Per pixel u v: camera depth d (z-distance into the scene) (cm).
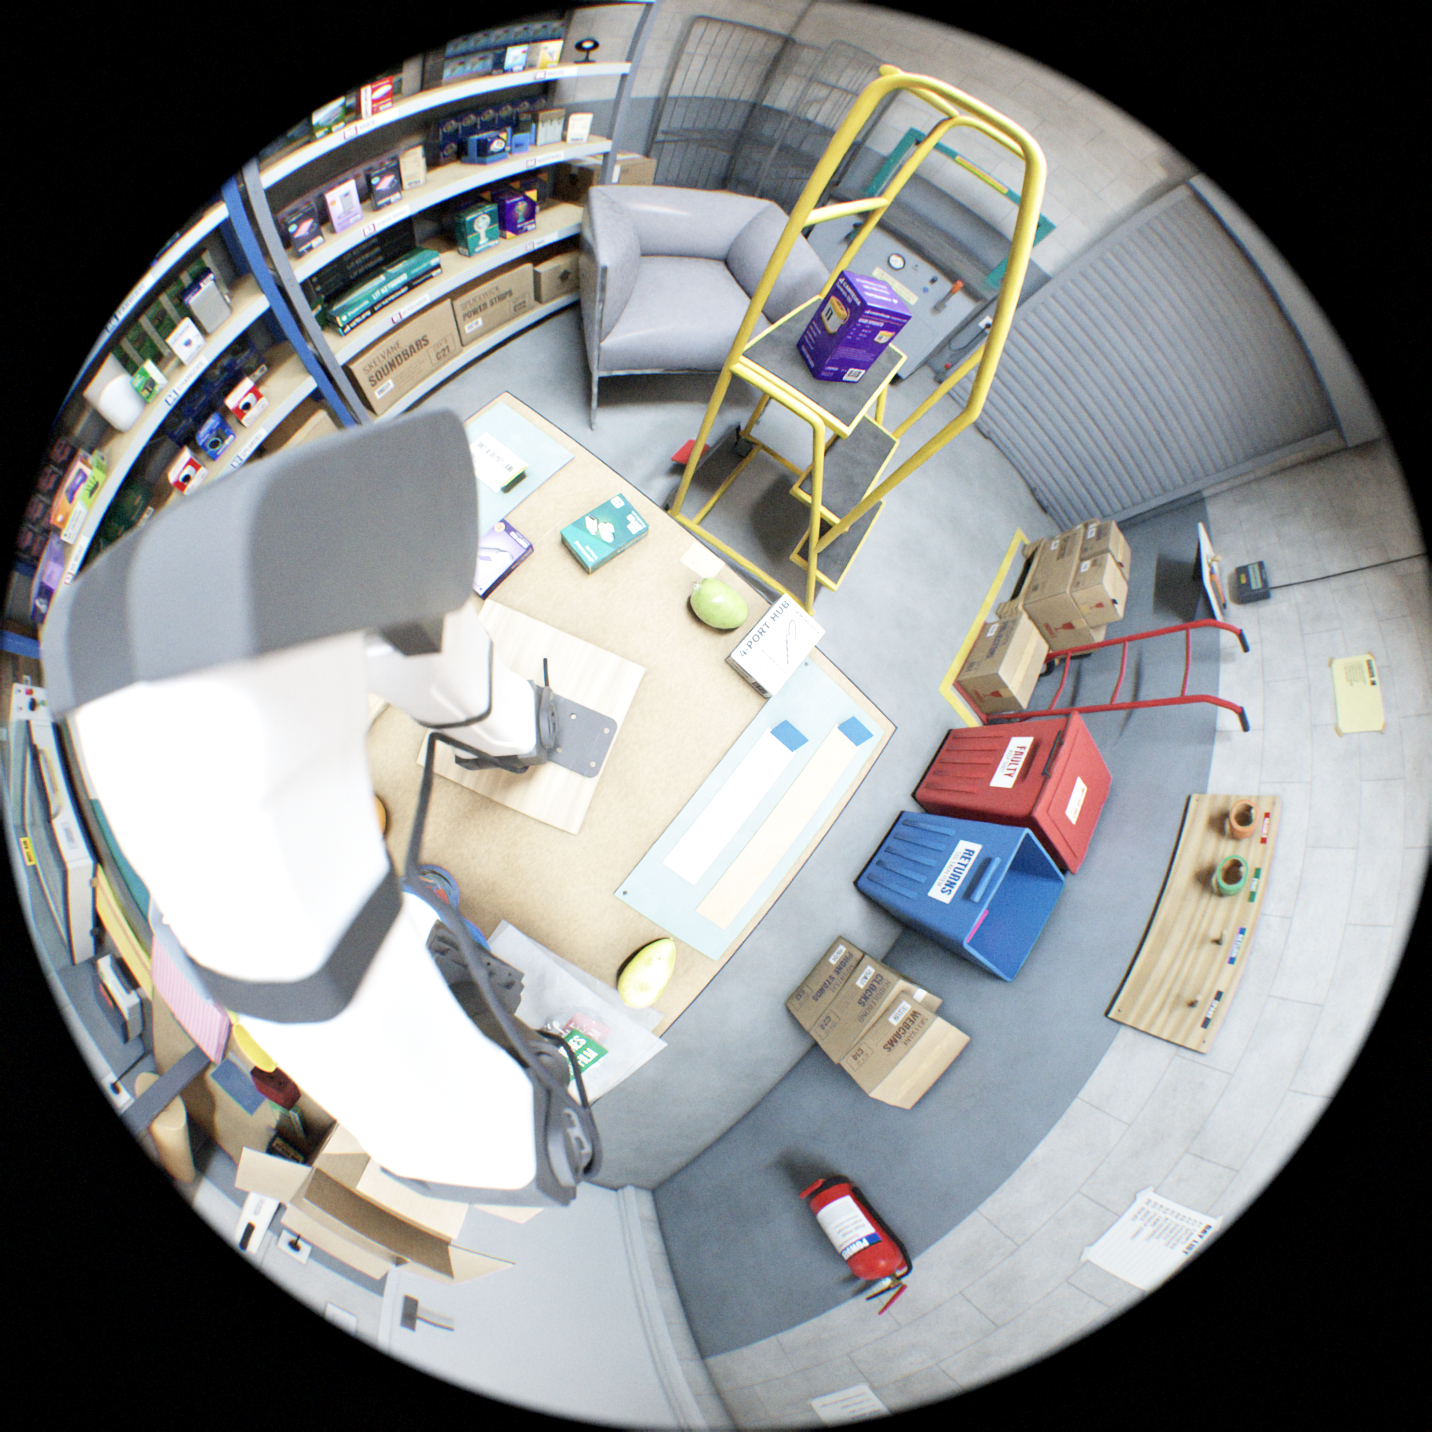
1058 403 147.6
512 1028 11.8
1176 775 89.4
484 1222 61.1
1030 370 144.0
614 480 50.2
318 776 5.9
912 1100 88.8
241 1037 24.6
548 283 110.7
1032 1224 31.1
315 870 5.6
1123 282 65.6
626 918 47.2
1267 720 60.7
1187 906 62.9
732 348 62.3
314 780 5.8
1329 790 30.3
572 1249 67.7
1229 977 38.9
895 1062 88.8
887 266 115.9
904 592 164.7
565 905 45.5
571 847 46.3
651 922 48.0
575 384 134.4
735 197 79.9
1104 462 152.8
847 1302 35.1
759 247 87.6
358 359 75.9
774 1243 68.5
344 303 57.2
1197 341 57.4
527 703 29.8
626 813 48.2
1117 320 85.1
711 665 52.0
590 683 47.1
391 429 5.8
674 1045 128.5
